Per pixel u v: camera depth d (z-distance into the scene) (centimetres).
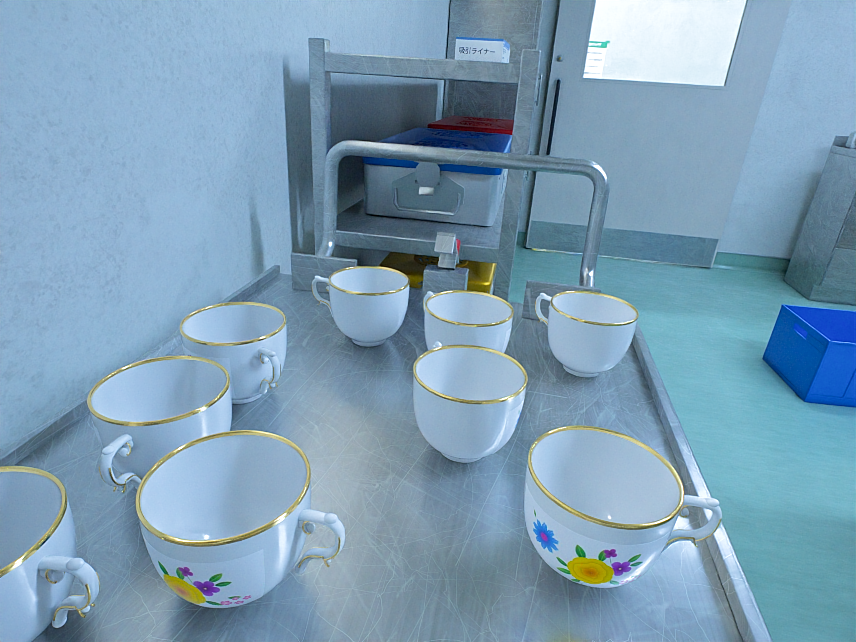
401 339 60.4
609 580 28.8
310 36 100.1
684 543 35.3
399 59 86.4
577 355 51.9
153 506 28.5
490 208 107.9
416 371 40.9
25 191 47.0
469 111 252.3
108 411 36.7
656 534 27.4
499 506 37.4
